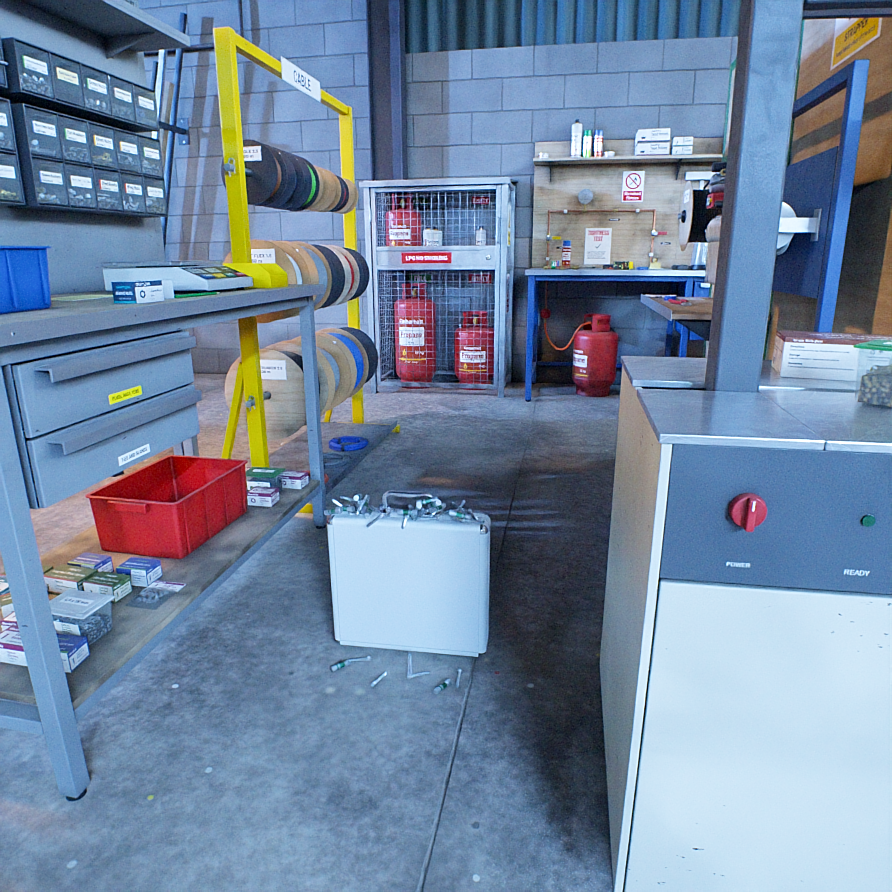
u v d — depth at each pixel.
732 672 0.780
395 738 1.373
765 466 0.704
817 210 1.430
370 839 1.128
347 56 4.777
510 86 4.634
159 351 1.322
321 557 2.211
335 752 1.333
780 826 0.830
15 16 1.607
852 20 1.533
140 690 1.524
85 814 1.173
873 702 0.757
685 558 0.752
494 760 1.310
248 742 1.361
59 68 1.649
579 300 4.975
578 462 3.208
